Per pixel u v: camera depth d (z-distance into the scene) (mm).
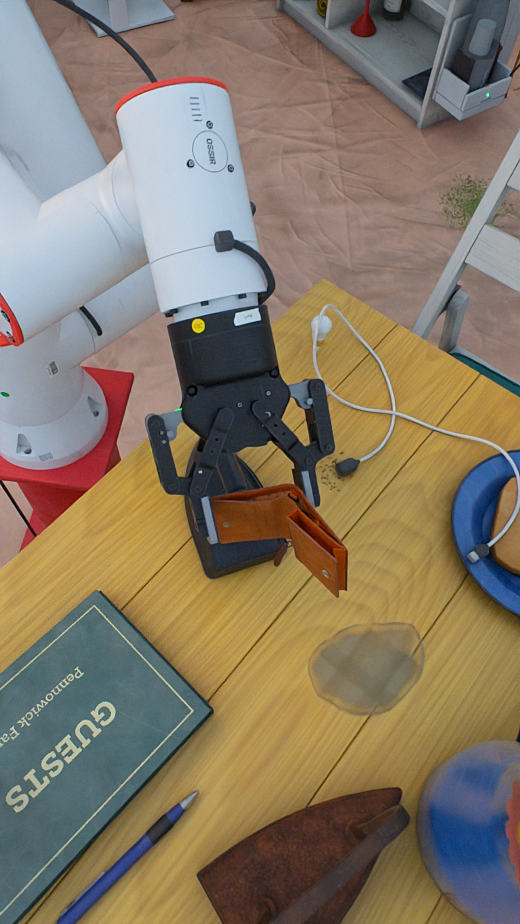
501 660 620
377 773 568
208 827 543
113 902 515
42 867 507
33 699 566
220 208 431
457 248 923
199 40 2388
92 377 835
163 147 421
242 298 450
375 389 773
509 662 619
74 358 700
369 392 770
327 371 783
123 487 695
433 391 774
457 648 624
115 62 2299
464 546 659
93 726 557
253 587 646
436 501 702
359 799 523
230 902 485
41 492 854
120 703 567
